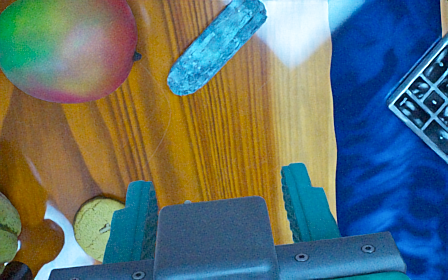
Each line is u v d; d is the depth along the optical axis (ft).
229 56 1.682
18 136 1.848
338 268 0.599
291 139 1.853
